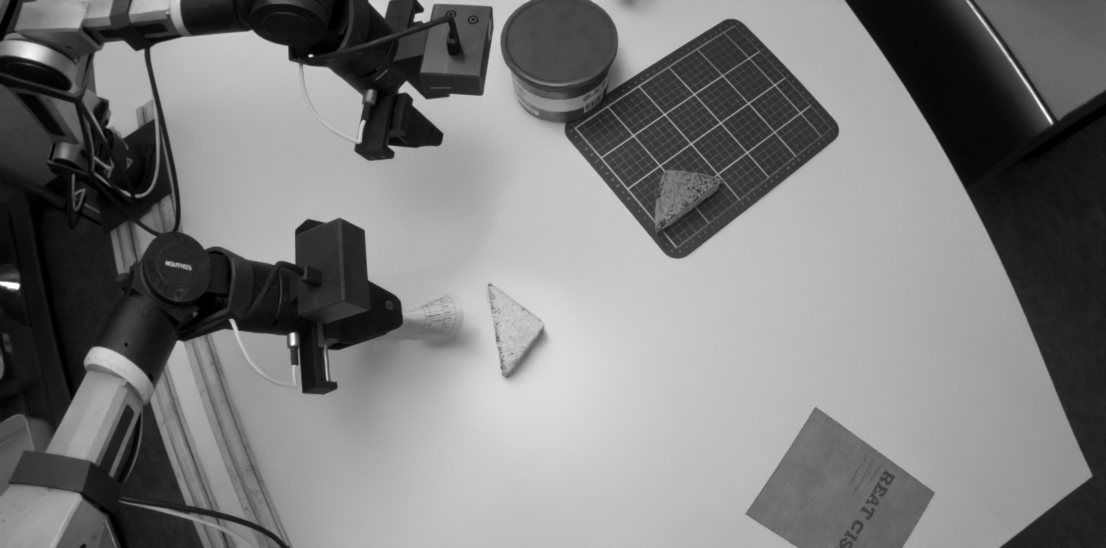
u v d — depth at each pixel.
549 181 0.811
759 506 0.718
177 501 1.438
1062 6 0.612
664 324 0.772
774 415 0.746
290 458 0.736
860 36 0.864
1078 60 0.626
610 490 0.729
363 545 0.713
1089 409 1.471
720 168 0.812
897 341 0.764
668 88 0.837
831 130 0.825
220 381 0.744
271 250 0.794
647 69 0.844
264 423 0.745
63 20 0.392
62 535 0.300
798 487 0.722
